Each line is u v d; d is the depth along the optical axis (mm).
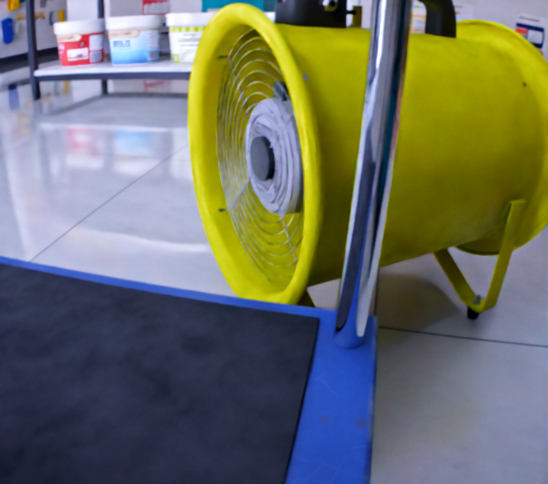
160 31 2198
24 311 362
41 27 5034
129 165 1217
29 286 396
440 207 475
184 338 347
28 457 233
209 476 237
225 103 604
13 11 4472
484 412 482
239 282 586
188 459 247
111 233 859
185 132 1530
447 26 544
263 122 522
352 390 307
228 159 632
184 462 245
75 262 758
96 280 418
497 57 536
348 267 318
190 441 259
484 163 480
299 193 494
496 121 482
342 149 394
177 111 1835
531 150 518
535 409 479
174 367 317
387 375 545
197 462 246
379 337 612
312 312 388
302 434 272
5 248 790
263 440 263
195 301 391
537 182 550
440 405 497
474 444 441
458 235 544
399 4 232
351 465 250
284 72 364
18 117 1840
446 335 614
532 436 442
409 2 233
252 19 397
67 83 2722
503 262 581
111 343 336
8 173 1168
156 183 1098
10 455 231
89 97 2197
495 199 520
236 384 306
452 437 453
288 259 632
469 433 456
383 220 299
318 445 264
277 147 502
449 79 463
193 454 251
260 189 547
